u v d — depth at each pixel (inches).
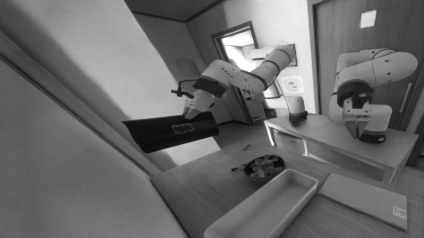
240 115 131.24
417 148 60.61
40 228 4.19
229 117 141.13
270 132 48.52
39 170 6.03
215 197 18.99
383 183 20.06
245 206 15.51
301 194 18.72
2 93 8.90
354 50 54.52
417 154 62.08
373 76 16.23
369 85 15.97
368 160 24.50
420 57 45.73
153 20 86.32
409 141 29.12
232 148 31.71
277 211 16.55
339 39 55.15
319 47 60.87
